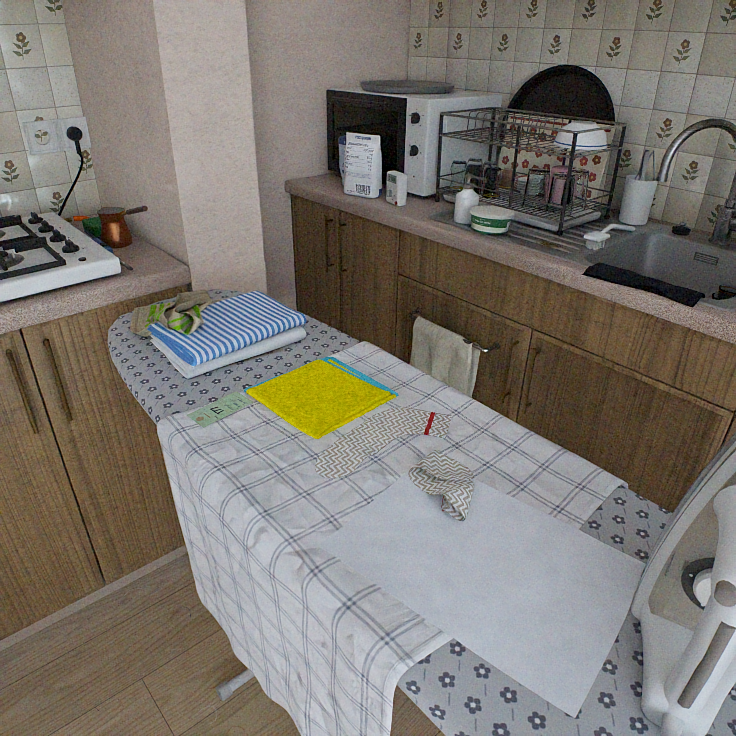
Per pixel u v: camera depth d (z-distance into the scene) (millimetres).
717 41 1416
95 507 1401
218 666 1433
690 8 1435
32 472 1257
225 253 1368
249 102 1257
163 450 847
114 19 1203
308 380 918
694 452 1238
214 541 762
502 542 637
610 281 1243
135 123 1293
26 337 1140
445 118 1741
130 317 1135
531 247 1427
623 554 624
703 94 1483
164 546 1598
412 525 660
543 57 1786
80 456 1321
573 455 766
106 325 1241
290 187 2043
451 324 1685
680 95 1526
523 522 664
